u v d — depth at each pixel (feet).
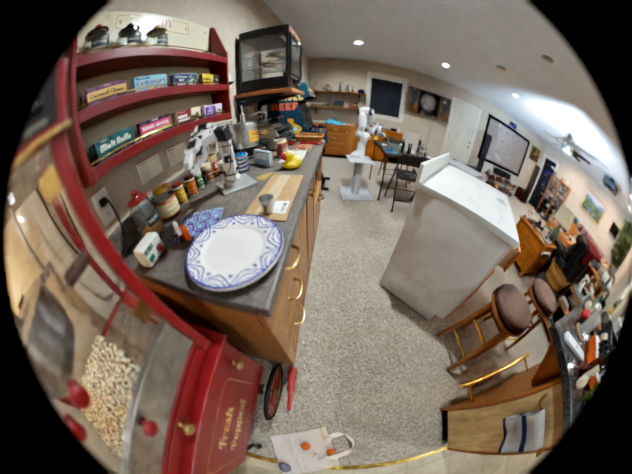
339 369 3.044
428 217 2.881
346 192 8.545
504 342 2.752
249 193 2.232
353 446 1.718
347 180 9.763
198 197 2.199
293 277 2.332
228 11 1.312
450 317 3.749
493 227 1.921
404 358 3.121
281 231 1.660
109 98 0.480
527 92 2.485
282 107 4.732
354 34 4.634
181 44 1.032
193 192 2.182
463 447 0.821
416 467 1.049
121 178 1.131
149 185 1.604
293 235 1.712
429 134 11.701
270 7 2.332
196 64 1.469
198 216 1.819
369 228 6.538
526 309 1.538
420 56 5.461
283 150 3.284
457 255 2.669
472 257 2.428
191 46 1.223
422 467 1.002
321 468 1.343
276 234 1.504
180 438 0.410
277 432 1.947
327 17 3.256
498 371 1.809
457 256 2.675
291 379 2.712
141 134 1.073
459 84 7.505
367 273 4.982
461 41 2.374
